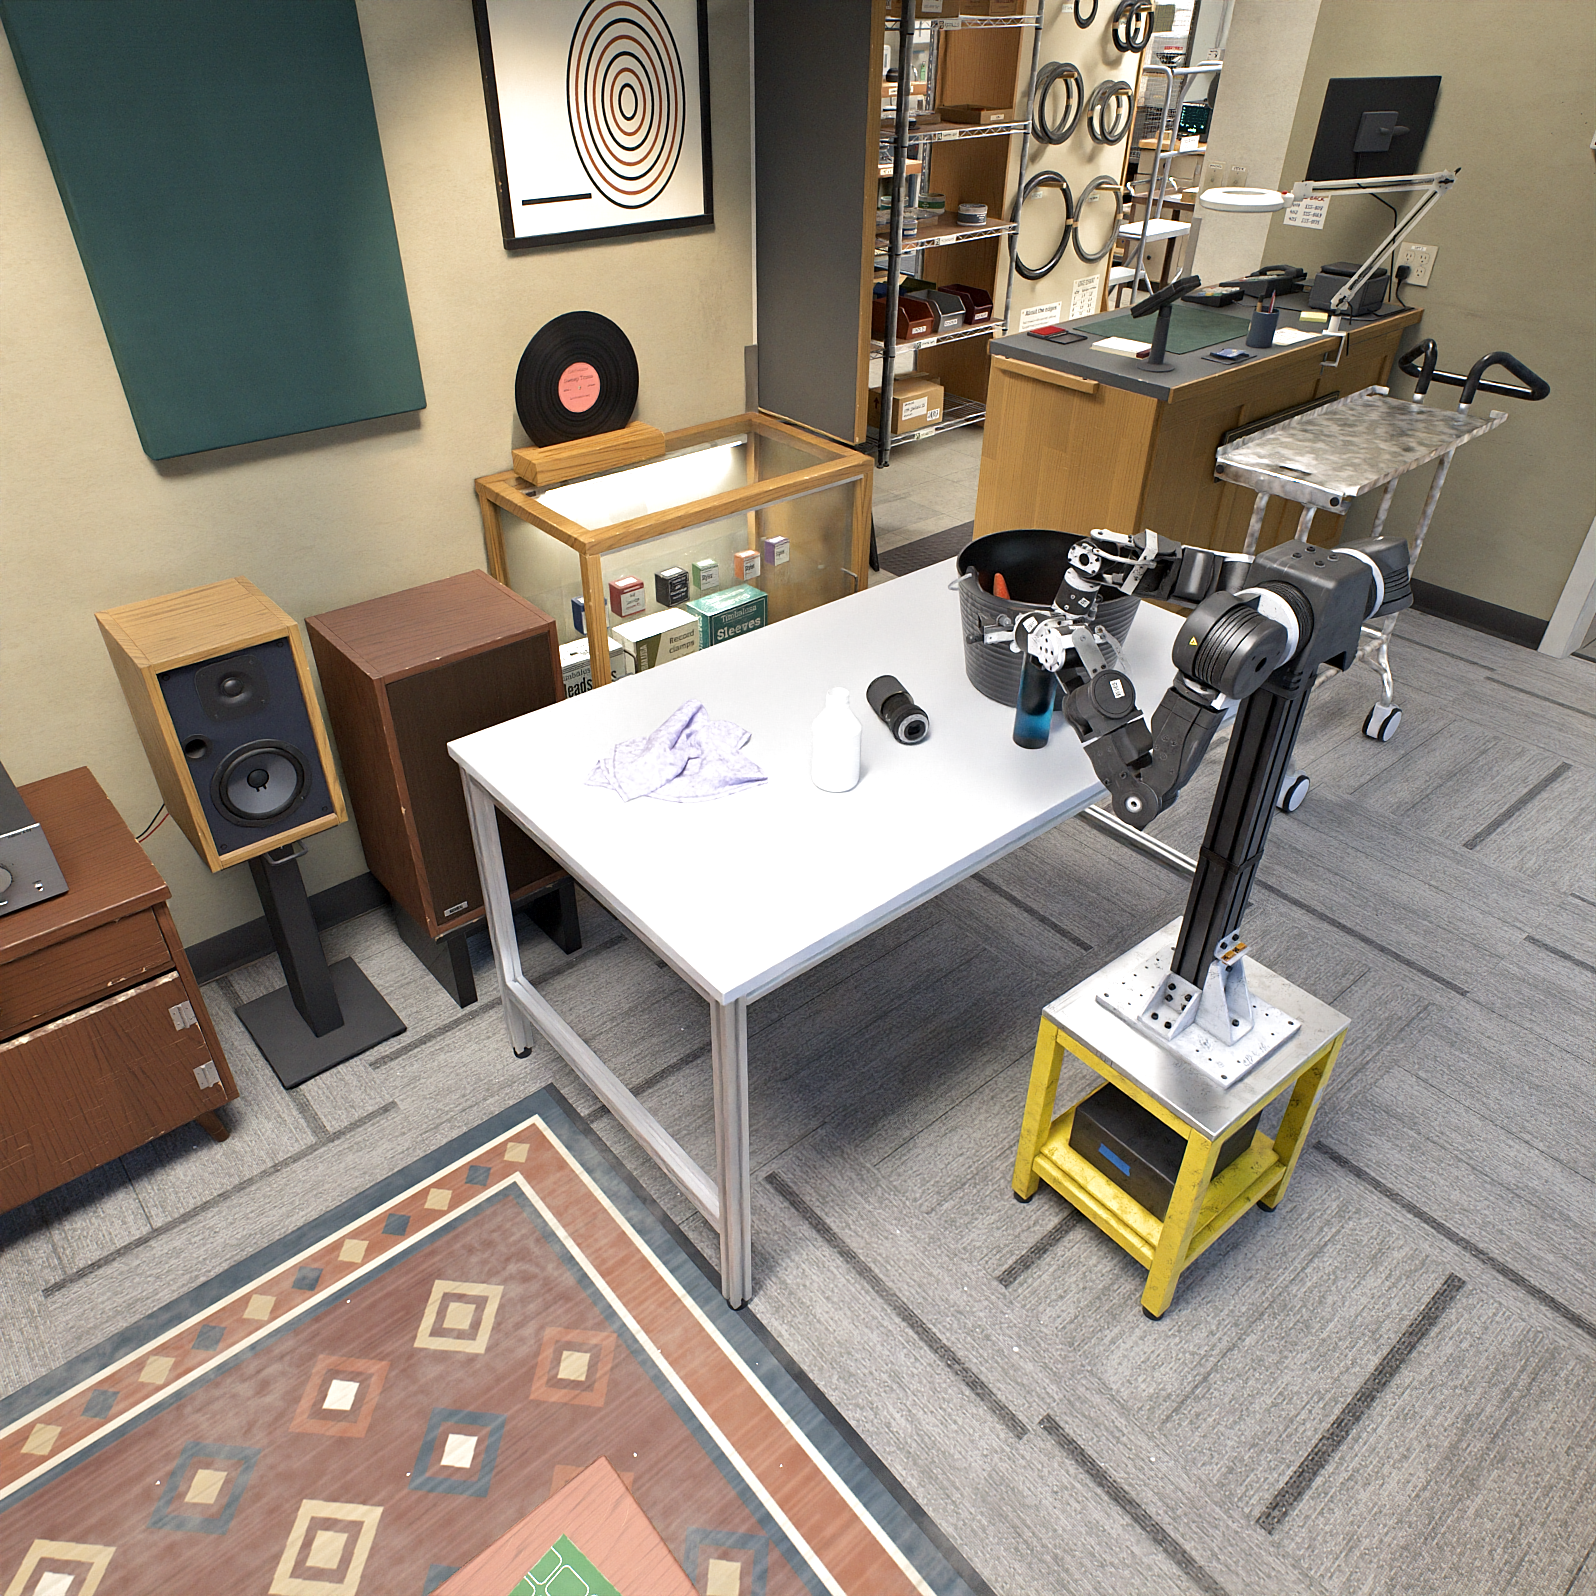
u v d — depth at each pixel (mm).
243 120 1889
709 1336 1913
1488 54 3437
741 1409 1818
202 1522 1690
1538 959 2678
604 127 2318
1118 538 1751
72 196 1792
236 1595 1617
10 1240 2061
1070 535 2188
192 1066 2048
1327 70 3761
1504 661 3836
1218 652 1359
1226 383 3223
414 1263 2017
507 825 2371
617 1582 1256
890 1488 1727
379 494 2352
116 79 1767
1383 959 2671
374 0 1983
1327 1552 1675
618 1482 1337
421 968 2616
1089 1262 2035
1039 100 5020
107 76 1759
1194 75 5793
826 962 2642
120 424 2009
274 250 1995
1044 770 1939
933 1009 2525
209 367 2008
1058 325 3613
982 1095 2333
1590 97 3300
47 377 1915
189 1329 1922
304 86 1922
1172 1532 1692
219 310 1981
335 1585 1625
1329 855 2984
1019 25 4714
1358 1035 2478
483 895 2177
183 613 1953
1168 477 3322
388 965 2623
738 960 1558
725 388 2790
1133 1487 1739
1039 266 5606
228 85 1857
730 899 1661
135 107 1795
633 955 2655
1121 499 3314
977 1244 2061
